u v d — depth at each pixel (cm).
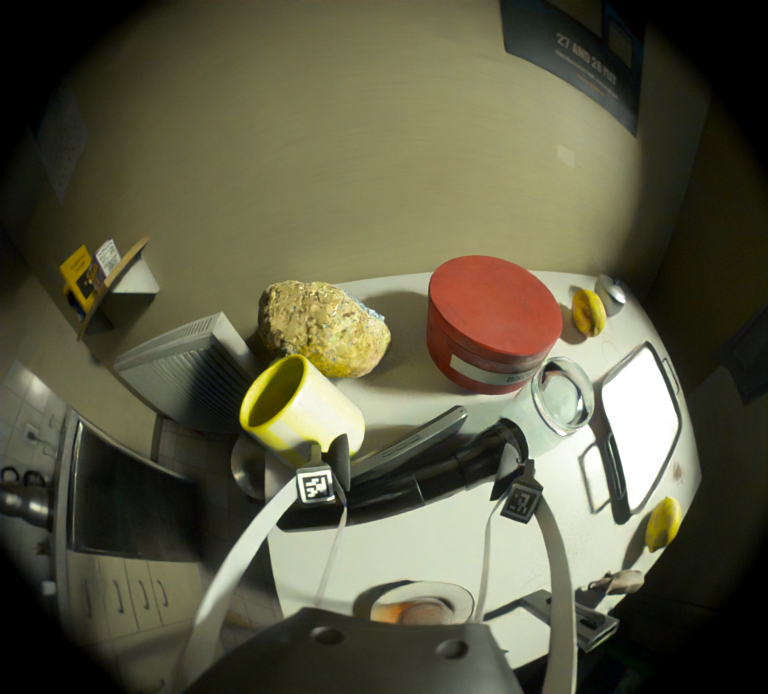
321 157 22.9
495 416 24.2
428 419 25.2
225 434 100.8
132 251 17.4
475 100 13.7
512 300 23.2
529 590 9.2
